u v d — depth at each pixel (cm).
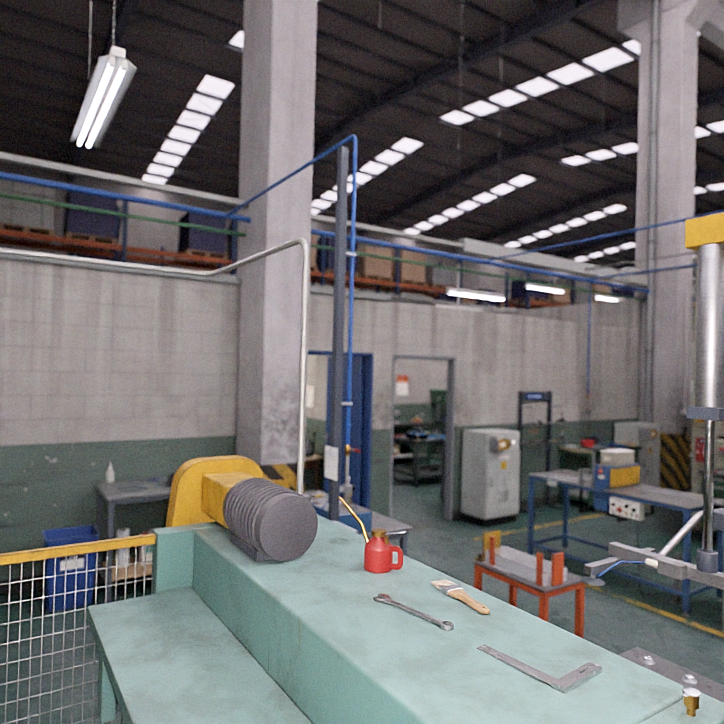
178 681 136.8
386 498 659.5
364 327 641.2
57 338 471.6
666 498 475.8
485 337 747.1
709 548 178.0
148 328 511.7
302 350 183.4
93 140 371.0
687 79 907.3
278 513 162.9
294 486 524.7
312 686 122.6
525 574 365.3
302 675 126.5
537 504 806.1
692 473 700.8
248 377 534.6
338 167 335.7
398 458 1207.3
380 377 653.8
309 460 739.4
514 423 778.8
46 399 467.5
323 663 118.9
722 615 419.4
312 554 172.6
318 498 406.9
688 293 912.6
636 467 529.5
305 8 528.3
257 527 161.3
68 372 476.3
